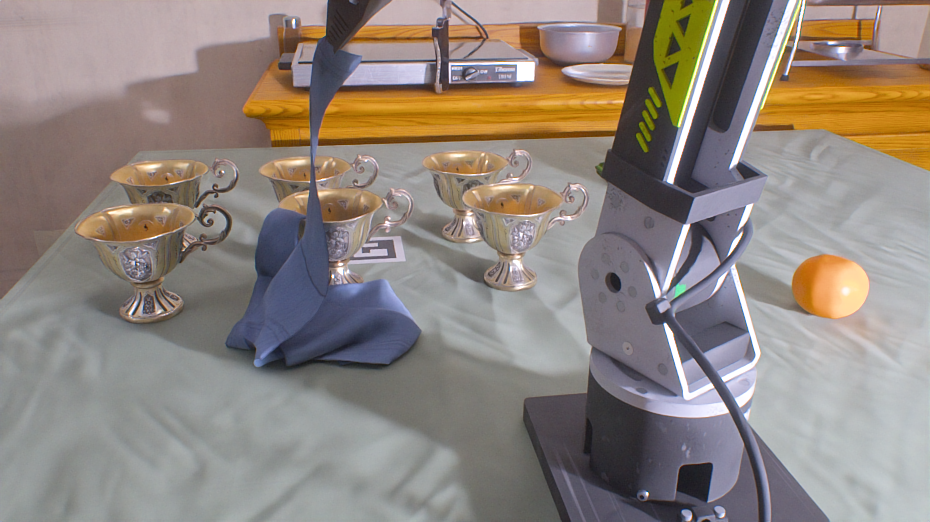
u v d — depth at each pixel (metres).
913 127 1.459
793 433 0.514
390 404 0.542
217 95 1.678
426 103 1.270
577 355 0.607
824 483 0.467
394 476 0.470
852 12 1.808
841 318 0.669
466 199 0.704
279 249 0.667
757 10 0.380
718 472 0.422
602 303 0.429
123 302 0.689
